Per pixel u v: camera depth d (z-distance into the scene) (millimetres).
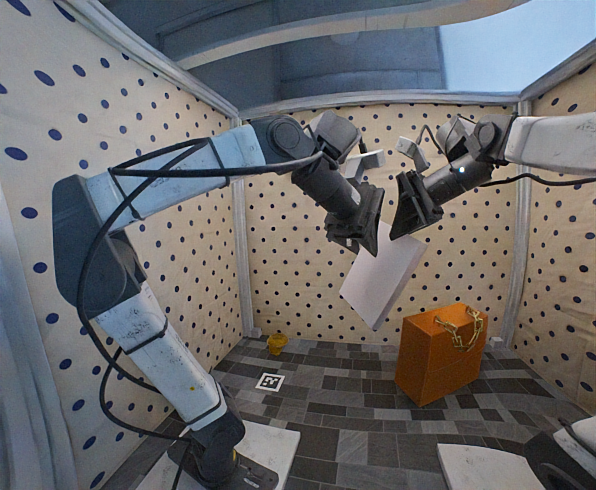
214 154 234
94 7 251
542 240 456
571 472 184
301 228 697
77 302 161
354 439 365
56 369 234
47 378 208
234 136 238
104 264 177
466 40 790
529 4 730
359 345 694
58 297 242
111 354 312
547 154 189
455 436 333
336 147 305
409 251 388
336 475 296
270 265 739
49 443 215
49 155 229
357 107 605
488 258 574
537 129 193
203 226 572
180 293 488
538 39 735
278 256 728
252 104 1071
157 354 225
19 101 207
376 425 392
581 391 364
